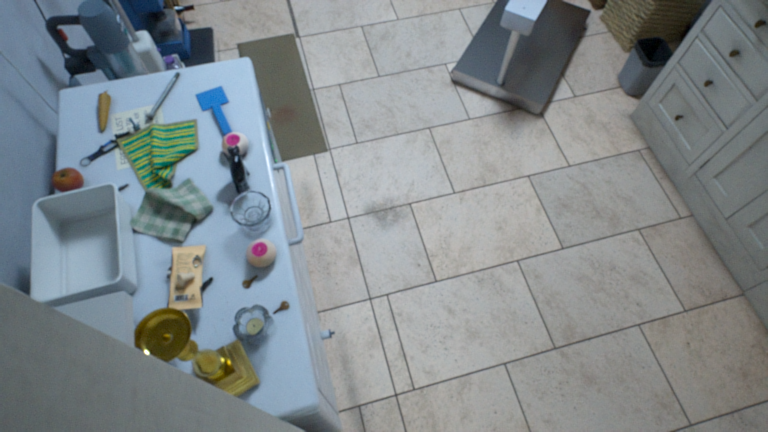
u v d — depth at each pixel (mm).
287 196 1786
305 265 1898
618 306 2030
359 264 2092
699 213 2202
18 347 132
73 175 1209
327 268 2081
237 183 1216
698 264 2127
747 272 2025
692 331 1988
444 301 2024
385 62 2642
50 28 1460
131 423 185
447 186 2284
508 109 2508
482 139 2415
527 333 1969
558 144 2415
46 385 140
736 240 2036
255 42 2680
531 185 2297
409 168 2326
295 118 2442
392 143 2392
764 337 1984
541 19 2698
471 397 1851
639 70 2422
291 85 2542
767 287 1945
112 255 1175
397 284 2054
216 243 1197
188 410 247
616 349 1948
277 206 1252
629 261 2126
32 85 1338
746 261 2013
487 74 2501
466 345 1941
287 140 2378
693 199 2217
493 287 2057
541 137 2429
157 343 750
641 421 1825
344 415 1812
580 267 2108
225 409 313
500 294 2043
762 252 1930
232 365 984
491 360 1916
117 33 1509
